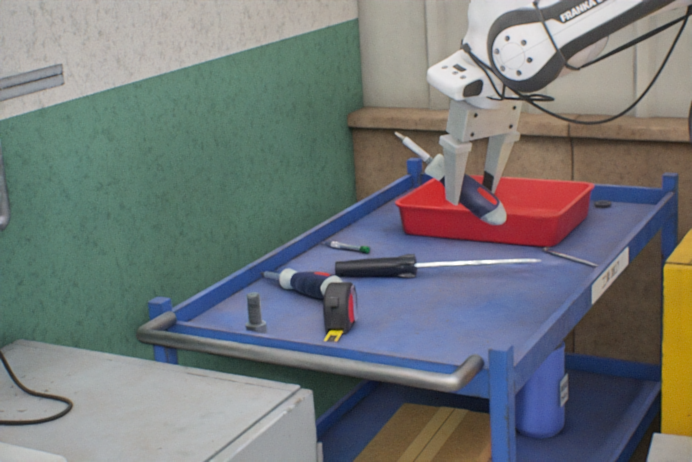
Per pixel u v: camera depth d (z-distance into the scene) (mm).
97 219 1862
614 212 2166
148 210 1976
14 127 1686
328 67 2478
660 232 2326
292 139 2372
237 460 1341
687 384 1851
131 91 1911
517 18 1357
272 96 2291
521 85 1382
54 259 1782
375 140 2574
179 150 2039
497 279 1856
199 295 1791
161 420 1424
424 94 2569
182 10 2014
